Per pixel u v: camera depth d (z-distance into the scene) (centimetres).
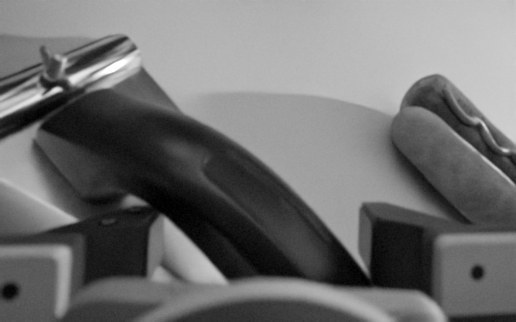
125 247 11.8
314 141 24.2
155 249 13.3
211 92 21.9
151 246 12.8
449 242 8.2
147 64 20.6
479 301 8.2
